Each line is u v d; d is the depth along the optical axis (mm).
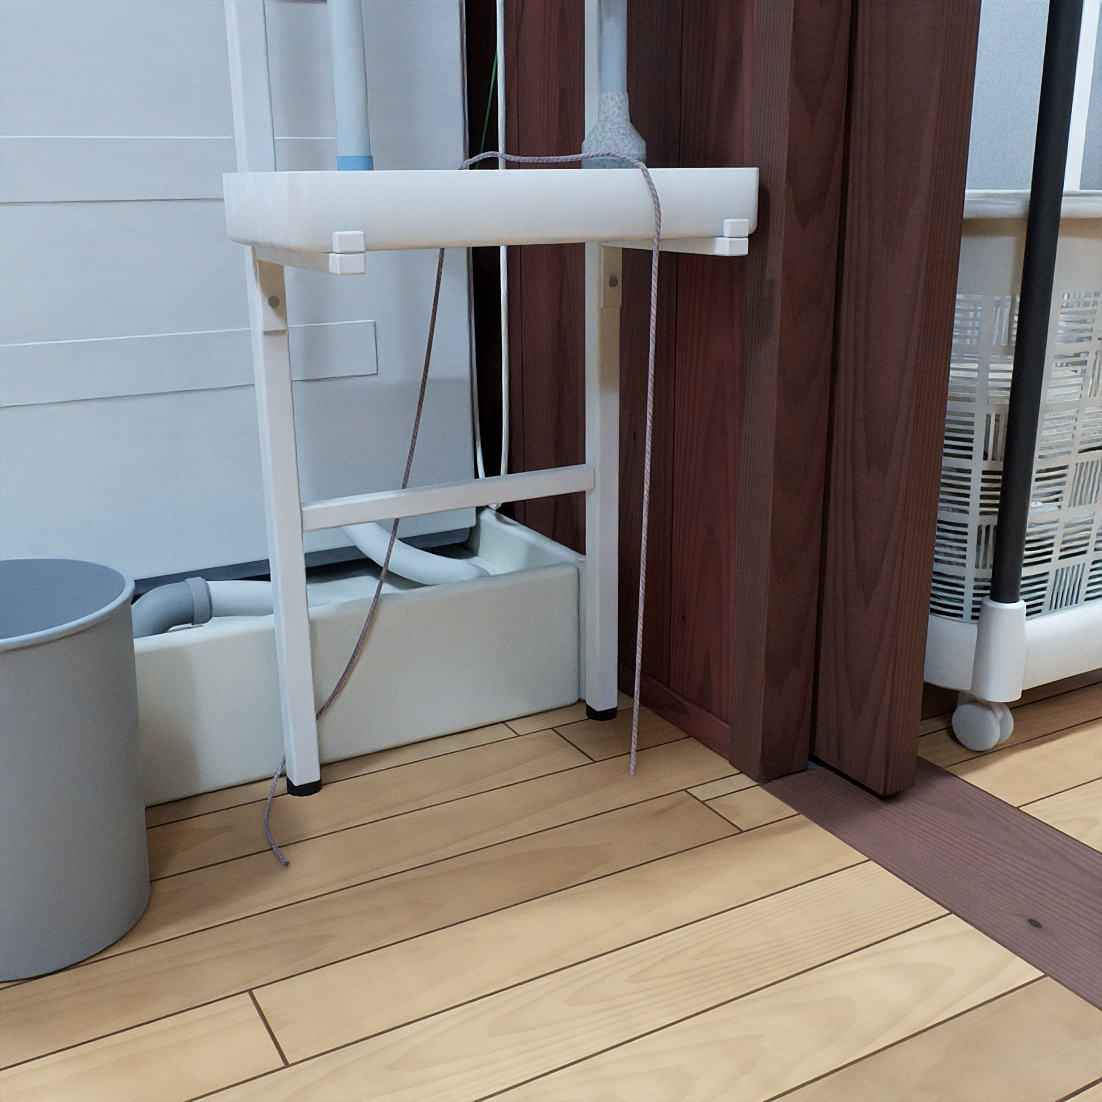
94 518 1057
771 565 915
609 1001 716
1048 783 964
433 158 1124
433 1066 665
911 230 818
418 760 1013
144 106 994
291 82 1046
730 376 930
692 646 1032
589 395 1008
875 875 841
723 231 825
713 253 838
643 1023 697
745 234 827
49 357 1006
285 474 885
